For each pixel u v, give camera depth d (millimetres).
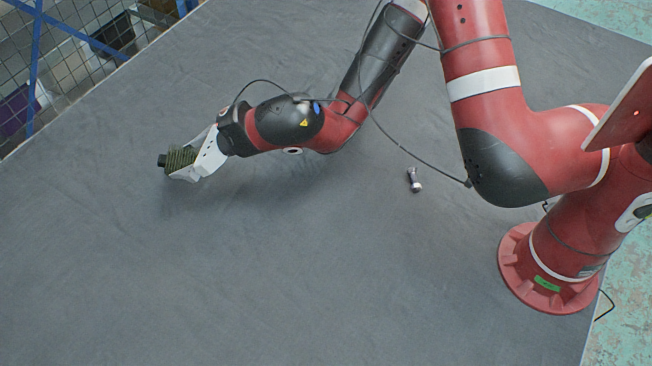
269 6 1450
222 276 935
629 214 707
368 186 1073
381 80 887
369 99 897
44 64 1323
